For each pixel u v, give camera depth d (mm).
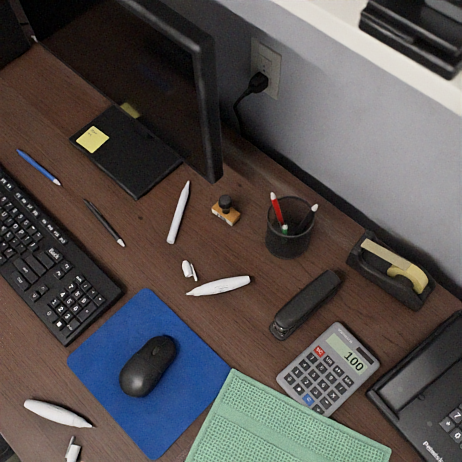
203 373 860
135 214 1008
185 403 839
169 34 630
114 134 1082
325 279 881
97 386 858
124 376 833
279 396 838
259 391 844
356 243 901
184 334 891
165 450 808
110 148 1066
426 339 821
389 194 967
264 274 940
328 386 829
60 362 882
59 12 846
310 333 887
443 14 329
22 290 932
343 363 844
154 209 1011
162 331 895
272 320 900
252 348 879
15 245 962
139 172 1036
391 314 896
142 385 821
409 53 336
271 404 833
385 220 1037
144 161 1047
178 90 718
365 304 906
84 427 833
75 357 881
